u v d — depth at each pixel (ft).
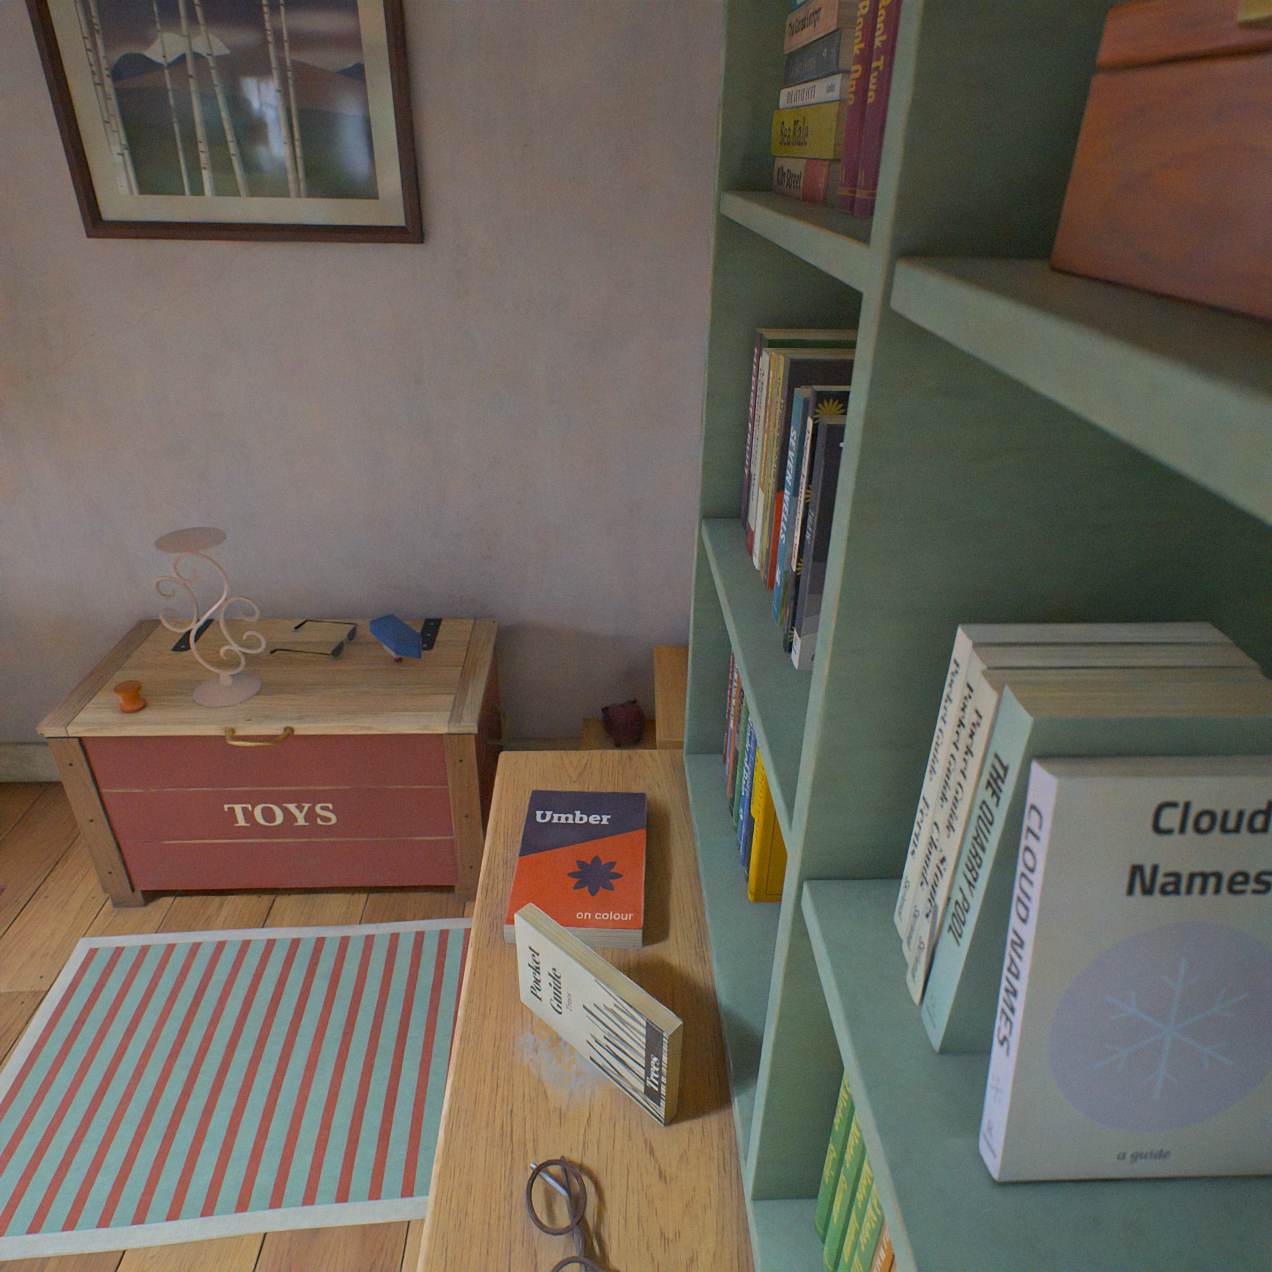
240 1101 4.973
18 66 5.043
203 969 5.752
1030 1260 0.996
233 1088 5.039
